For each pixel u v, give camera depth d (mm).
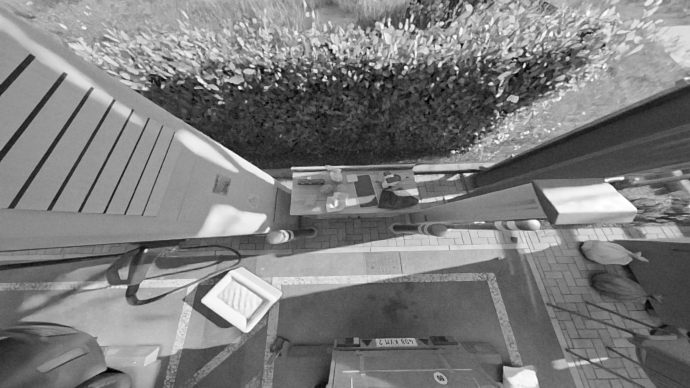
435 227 942
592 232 1757
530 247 1718
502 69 1045
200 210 598
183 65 945
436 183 1982
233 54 1061
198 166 598
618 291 1431
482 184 1871
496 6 2404
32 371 1059
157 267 1718
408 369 1007
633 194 1884
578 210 525
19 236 271
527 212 615
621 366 1387
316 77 1098
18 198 270
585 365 1393
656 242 1436
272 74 1039
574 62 985
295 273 1674
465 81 1094
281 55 990
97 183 356
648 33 2611
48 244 304
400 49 1030
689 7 2873
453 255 1704
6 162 262
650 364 997
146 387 1396
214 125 1576
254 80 1068
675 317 1366
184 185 546
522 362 1407
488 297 1572
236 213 787
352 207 1037
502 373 1385
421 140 1801
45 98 299
